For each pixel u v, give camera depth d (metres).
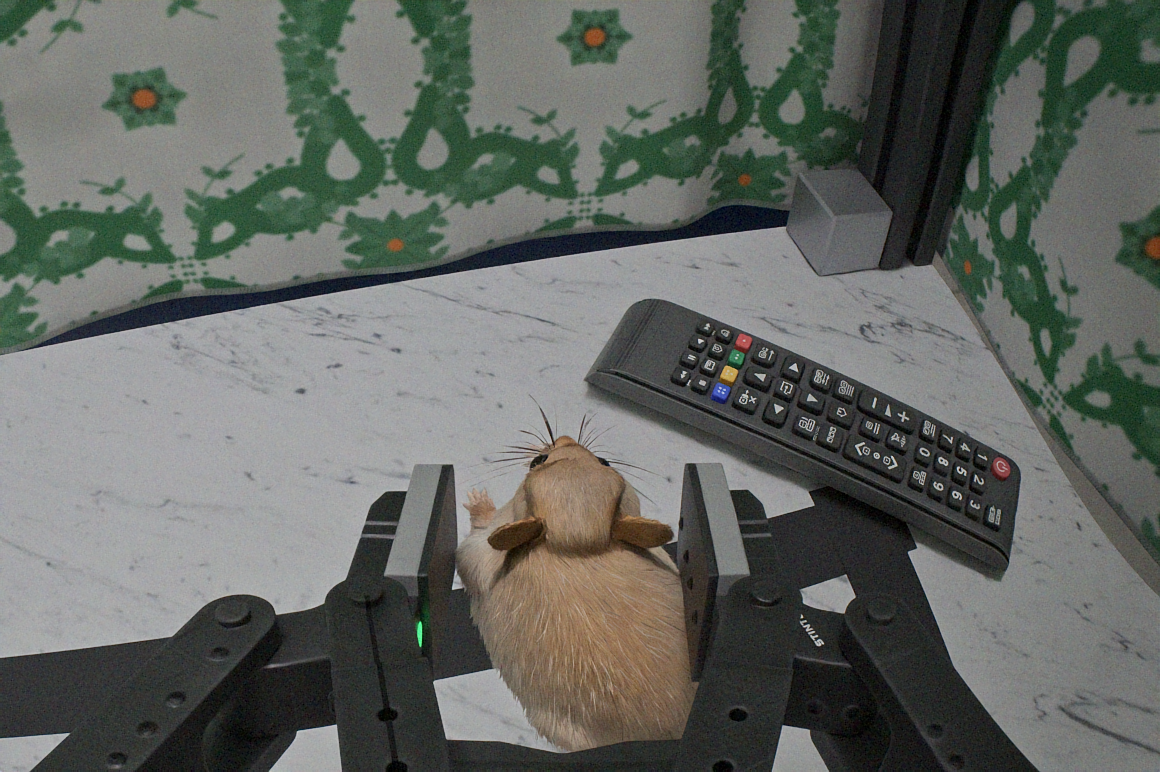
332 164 0.369
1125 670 0.236
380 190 0.379
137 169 0.365
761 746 0.092
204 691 0.122
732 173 0.407
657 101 0.362
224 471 0.352
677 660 0.151
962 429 0.318
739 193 0.417
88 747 0.114
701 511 0.146
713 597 0.133
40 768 0.111
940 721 0.091
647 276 0.395
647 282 0.393
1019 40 0.276
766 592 0.121
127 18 0.314
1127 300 0.251
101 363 0.397
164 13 0.312
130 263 0.398
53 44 0.316
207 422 0.368
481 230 0.406
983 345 0.345
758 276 0.388
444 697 0.283
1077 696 0.233
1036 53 0.269
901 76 0.326
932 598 0.273
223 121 0.348
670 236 0.456
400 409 0.362
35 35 0.311
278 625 0.142
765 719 0.095
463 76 0.346
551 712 0.159
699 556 0.142
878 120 0.350
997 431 0.314
